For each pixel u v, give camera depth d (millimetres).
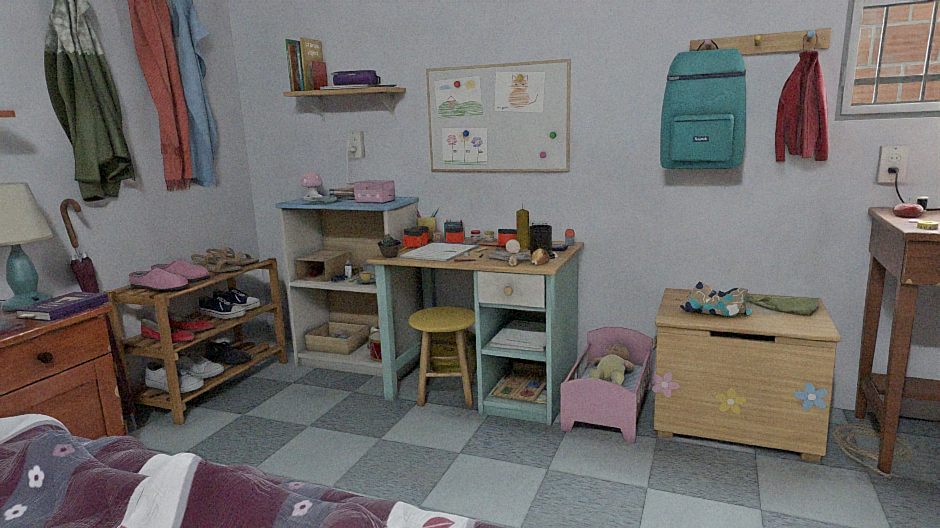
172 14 2559
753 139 2170
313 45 2636
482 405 2291
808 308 2010
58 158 2157
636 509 1735
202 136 2694
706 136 2040
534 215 2527
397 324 2593
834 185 2113
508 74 2419
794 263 2214
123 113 2374
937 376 2136
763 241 2234
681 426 2058
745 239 2254
